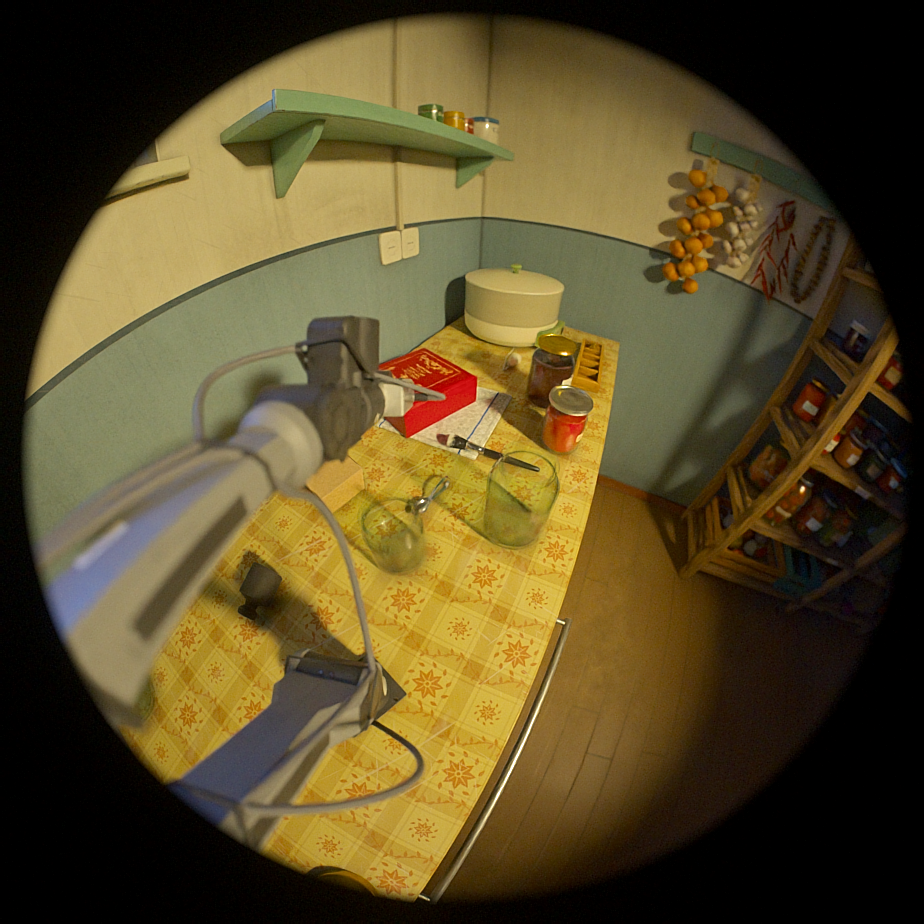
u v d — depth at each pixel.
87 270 0.163
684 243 0.714
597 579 1.262
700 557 1.115
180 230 0.256
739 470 1.079
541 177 0.821
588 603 1.186
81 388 0.210
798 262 0.563
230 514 0.104
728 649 0.966
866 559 0.621
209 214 0.282
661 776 0.650
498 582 0.447
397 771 0.256
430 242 0.818
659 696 0.880
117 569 0.054
